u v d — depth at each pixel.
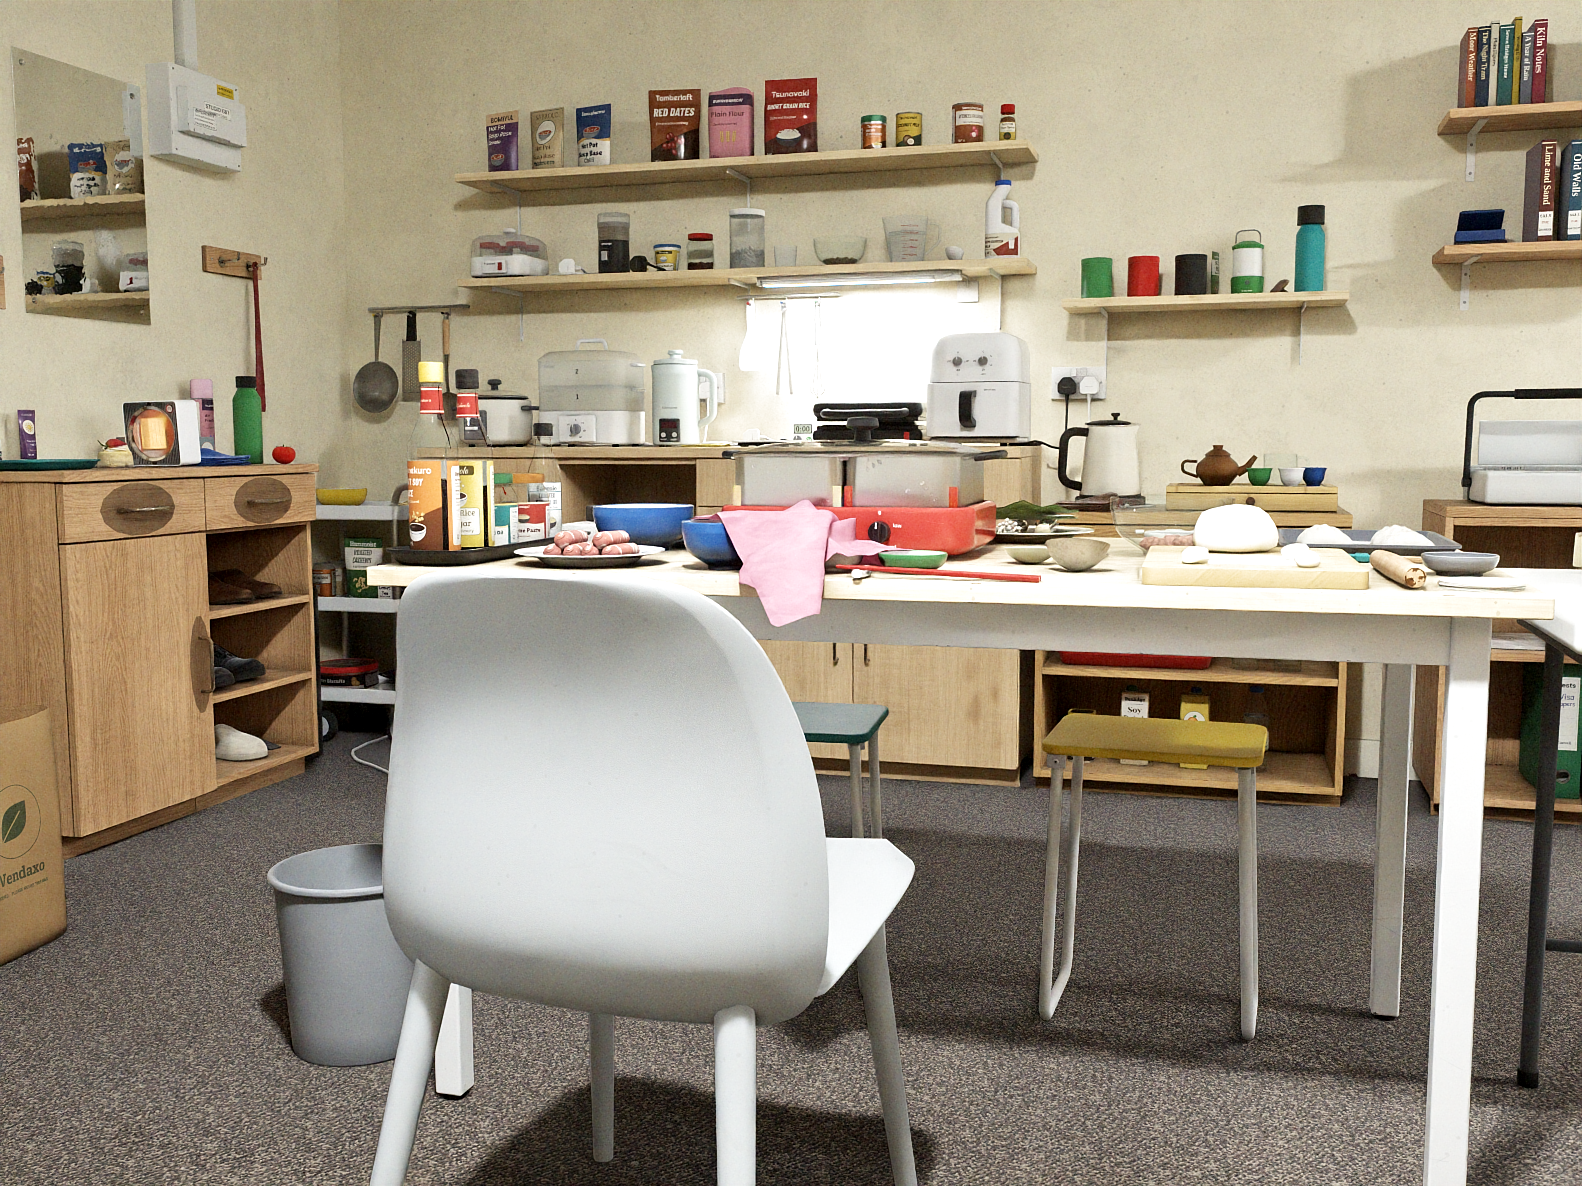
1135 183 3.967
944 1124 1.960
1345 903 2.877
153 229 3.839
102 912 2.851
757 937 1.274
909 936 2.697
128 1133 1.943
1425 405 3.815
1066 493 4.101
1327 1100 2.026
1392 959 2.286
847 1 4.141
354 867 2.328
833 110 4.183
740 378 4.342
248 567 4.009
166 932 2.734
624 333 4.433
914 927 2.746
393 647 4.770
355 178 4.642
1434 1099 1.658
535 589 1.262
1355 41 3.777
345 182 4.653
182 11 3.877
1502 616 1.542
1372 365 3.842
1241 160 3.884
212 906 2.885
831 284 4.235
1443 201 3.755
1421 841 3.312
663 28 4.303
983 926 2.750
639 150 4.362
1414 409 3.823
